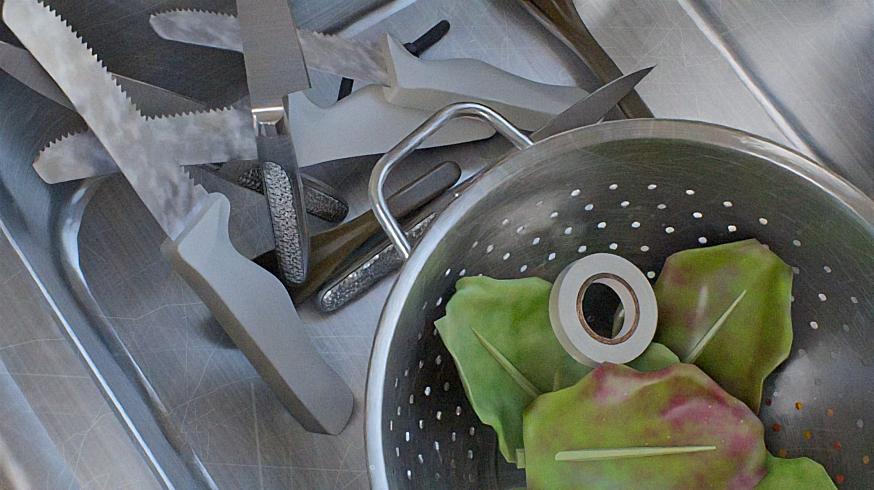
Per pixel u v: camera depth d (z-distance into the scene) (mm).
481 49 609
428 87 535
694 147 477
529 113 567
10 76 454
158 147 464
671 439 497
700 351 524
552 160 465
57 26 432
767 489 503
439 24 603
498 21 616
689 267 516
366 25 603
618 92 585
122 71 508
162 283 549
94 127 443
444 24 604
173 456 476
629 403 494
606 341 495
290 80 485
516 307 505
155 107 476
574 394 489
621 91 585
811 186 477
